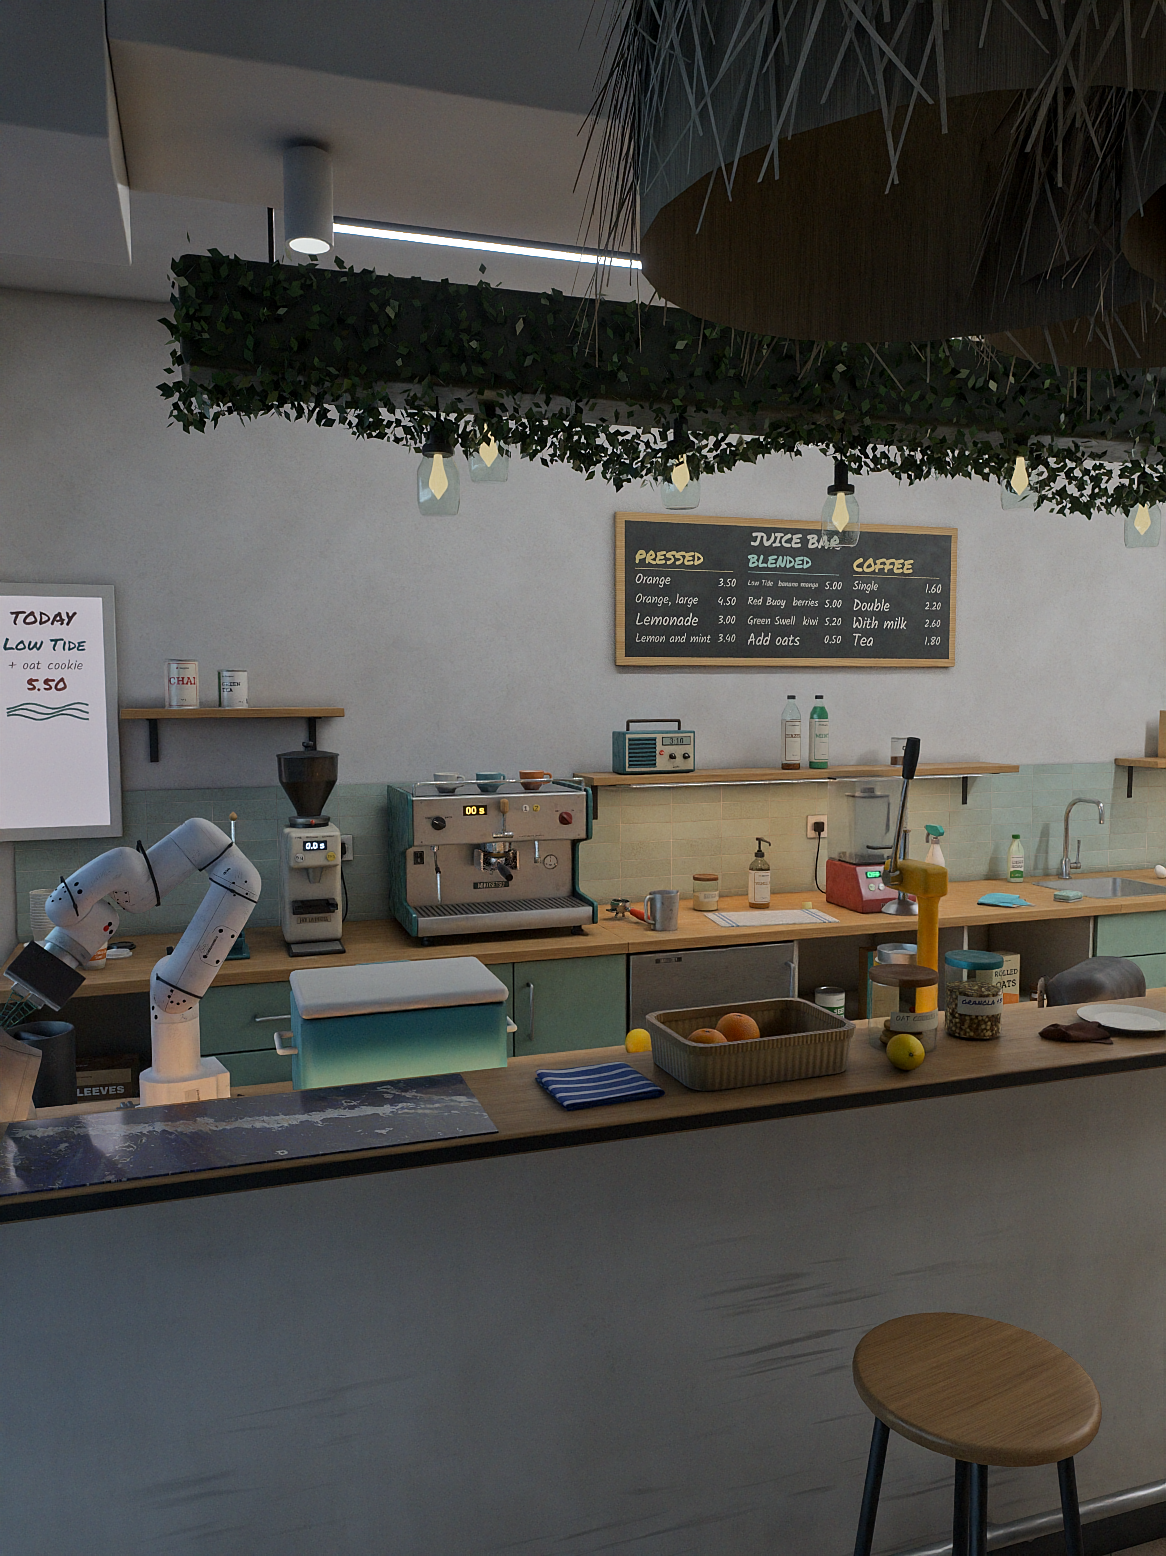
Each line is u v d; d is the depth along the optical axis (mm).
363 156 1592
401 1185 1715
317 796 3453
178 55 1338
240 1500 1673
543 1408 1815
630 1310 1851
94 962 3182
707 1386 1906
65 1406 1587
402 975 2091
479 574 3910
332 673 3779
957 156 1072
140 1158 1511
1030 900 4180
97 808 3549
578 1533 1851
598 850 4112
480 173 1646
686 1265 1877
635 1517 1882
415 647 3859
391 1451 1741
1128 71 617
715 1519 1930
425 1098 1730
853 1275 1982
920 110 1072
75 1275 1578
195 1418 1644
